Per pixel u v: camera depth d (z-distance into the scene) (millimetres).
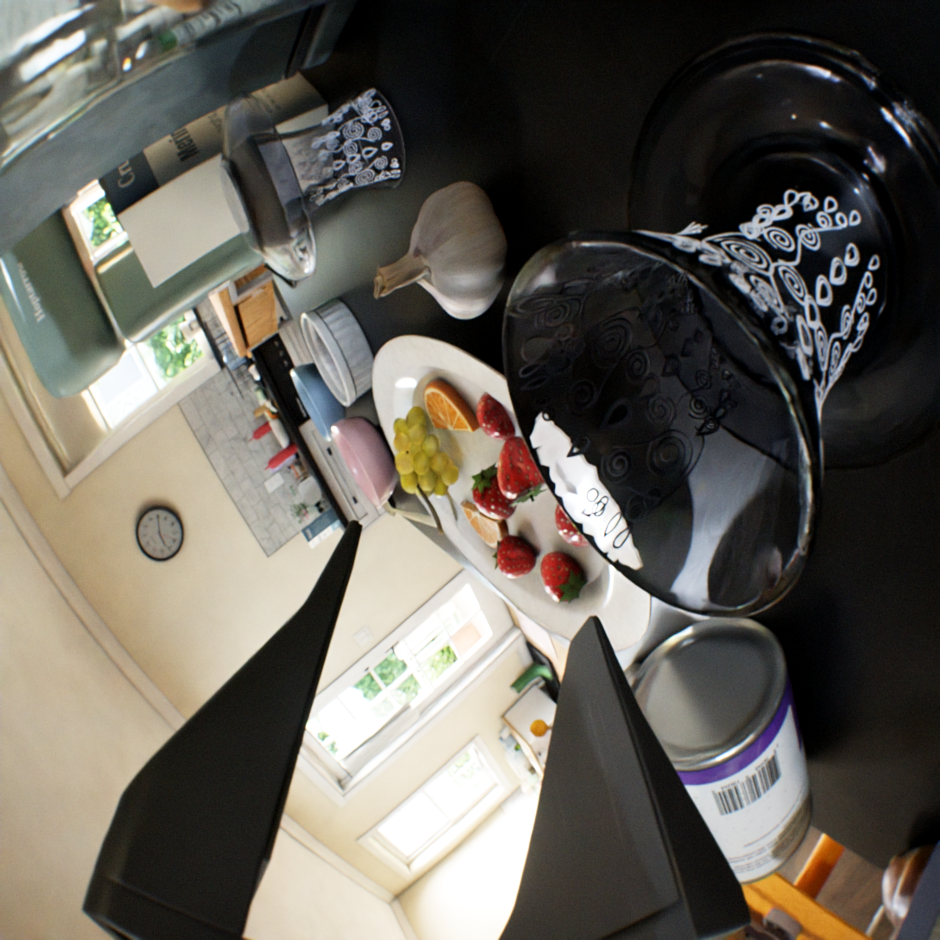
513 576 384
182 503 2467
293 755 59
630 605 256
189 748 51
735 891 64
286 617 2919
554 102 153
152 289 416
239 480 2617
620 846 80
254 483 2667
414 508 712
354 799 3467
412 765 3709
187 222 285
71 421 2108
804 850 1675
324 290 533
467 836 4298
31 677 1462
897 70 54
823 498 139
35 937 603
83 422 2147
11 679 1312
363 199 328
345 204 359
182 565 2518
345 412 716
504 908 3524
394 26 193
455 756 3925
